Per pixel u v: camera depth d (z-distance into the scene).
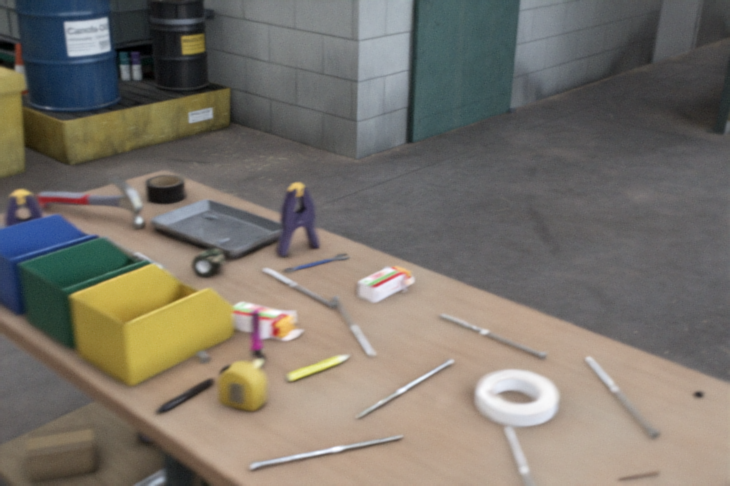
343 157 5.437
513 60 6.355
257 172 5.133
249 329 1.652
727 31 9.695
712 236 4.346
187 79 5.774
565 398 1.467
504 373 1.492
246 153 5.473
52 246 1.708
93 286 1.549
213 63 6.085
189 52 5.712
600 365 1.568
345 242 2.067
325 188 4.896
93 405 2.505
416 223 4.431
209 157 5.382
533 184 5.028
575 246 4.195
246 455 1.307
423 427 1.381
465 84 5.970
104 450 2.313
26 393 2.938
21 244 1.827
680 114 6.580
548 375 1.533
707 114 6.593
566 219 4.523
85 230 2.104
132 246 2.020
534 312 1.753
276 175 5.089
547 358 1.587
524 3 6.354
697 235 4.354
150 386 1.476
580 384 1.508
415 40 5.437
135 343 1.452
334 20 5.181
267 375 1.515
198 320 1.555
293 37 5.462
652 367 1.566
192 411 1.410
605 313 3.556
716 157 5.580
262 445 1.330
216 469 1.280
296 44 5.462
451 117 5.955
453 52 5.755
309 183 4.970
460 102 5.986
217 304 1.582
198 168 5.179
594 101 6.917
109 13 5.270
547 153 5.597
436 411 1.423
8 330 1.670
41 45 5.091
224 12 5.845
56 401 2.897
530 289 3.748
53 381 3.009
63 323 1.575
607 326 3.453
